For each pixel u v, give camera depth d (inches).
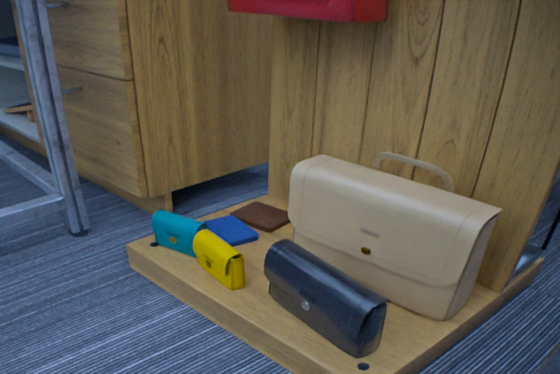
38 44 35.54
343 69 36.15
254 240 42.64
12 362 34.51
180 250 41.08
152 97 41.35
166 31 38.38
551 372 18.12
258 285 37.58
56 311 39.31
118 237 48.51
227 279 36.67
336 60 36.14
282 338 32.77
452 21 28.27
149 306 39.82
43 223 51.01
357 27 33.28
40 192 57.05
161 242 41.90
